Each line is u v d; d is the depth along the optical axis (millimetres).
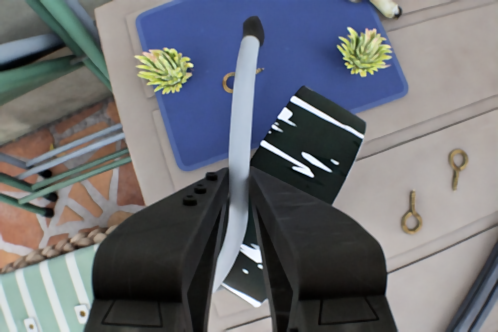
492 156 309
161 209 95
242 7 326
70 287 474
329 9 322
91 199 887
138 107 328
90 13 545
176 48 324
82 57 440
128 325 65
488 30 319
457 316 292
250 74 131
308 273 71
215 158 314
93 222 883
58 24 393
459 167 307
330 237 79
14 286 478
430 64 318
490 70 316
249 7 325
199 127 317
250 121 130
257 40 146
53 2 340
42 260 514
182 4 328
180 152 316
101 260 70
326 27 321
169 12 328
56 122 910
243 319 308
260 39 155
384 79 315
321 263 72
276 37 322
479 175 308
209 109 318
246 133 129
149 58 282
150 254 71
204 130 317
